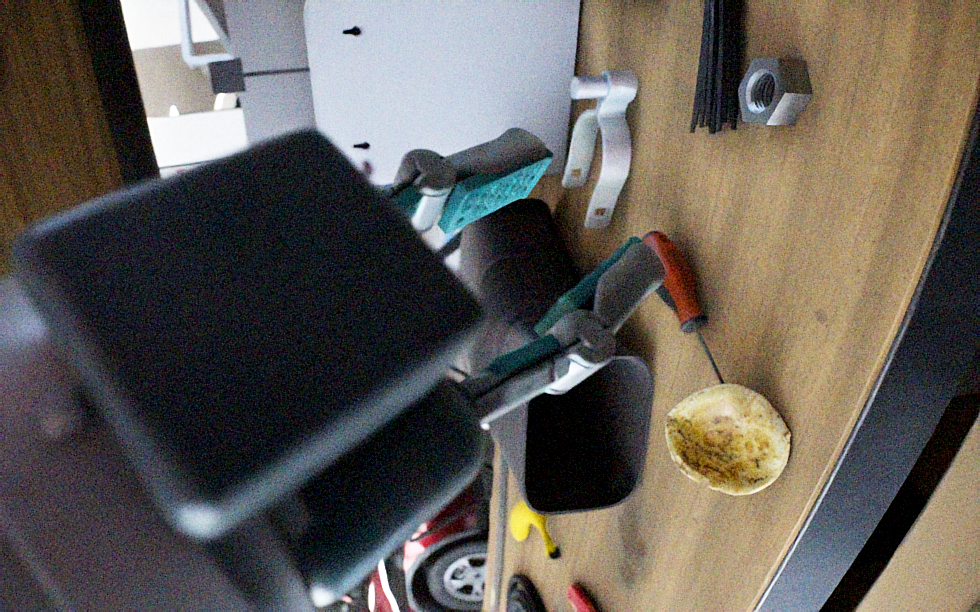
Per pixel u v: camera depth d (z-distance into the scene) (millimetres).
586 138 435
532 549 765
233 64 654
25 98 458
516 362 93
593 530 522
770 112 218
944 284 172
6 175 430
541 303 443
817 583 273
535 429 539
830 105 199
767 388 261
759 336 264
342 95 454
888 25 163
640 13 338
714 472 265
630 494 415
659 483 384
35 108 474
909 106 162
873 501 238
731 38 244
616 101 369
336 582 58
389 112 466
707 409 266
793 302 237
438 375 58
